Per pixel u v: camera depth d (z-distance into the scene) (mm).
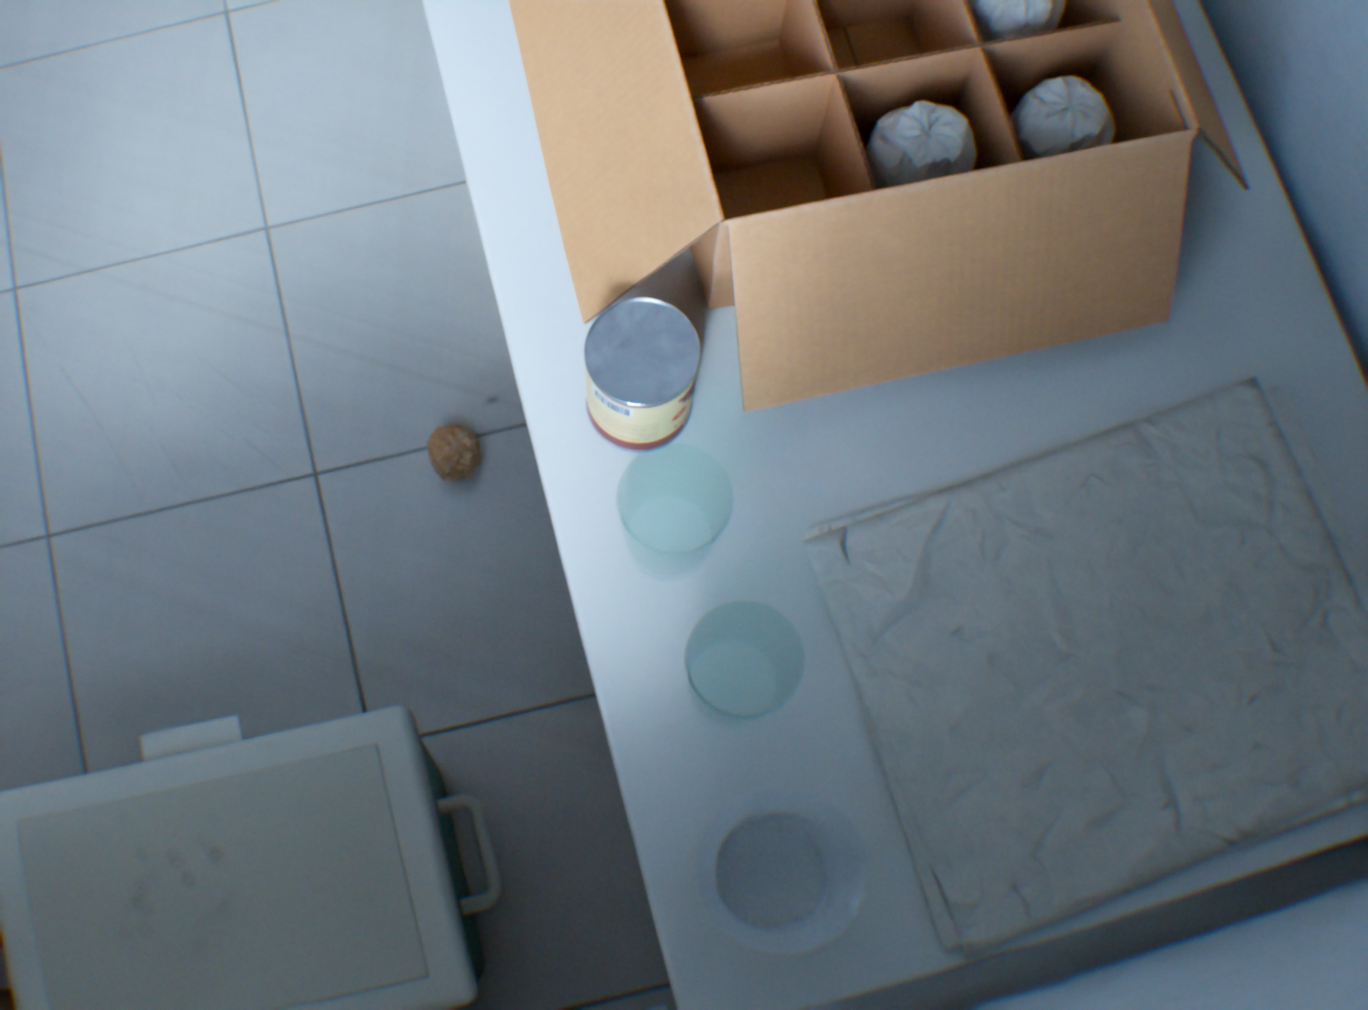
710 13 1208
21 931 1421
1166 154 1057
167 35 2160
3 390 1983
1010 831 1043
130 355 1994
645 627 1108
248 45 2150
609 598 1116
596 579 1121
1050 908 1024
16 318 2017
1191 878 1032
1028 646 1088
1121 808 1045
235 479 1933
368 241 2040
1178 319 1177
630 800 1066
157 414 1965
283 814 1455
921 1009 1108
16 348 2003
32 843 1449
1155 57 1084
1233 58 1285
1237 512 1116
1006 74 1165
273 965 1405
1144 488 1125
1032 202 1063
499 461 1932
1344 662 1074
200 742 1505
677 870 1048
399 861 1437
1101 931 1305
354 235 2044
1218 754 1055
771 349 1102
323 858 1440
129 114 2118
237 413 1963
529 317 1193
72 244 2052
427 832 1449
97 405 1972
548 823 1778
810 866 1046
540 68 1209
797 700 1087
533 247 1213
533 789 1792
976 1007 1023
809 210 1039
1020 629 1092
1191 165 1223
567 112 1177
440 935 1415
